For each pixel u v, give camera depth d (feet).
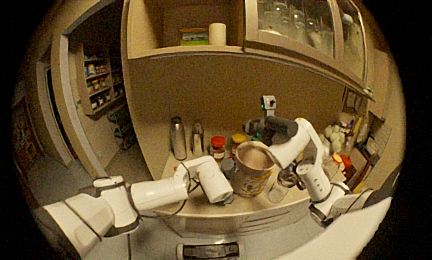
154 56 1.182
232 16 1.278
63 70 1.711
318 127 2.563
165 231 3.069
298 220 2.740
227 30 1.637
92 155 3.538
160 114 2.419
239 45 1.142
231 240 2.859
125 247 2.065
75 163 4.832
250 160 2.058
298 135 0.729
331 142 1.948
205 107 2.352
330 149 1.892
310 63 1.022
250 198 1.700
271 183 1.917
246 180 1.526
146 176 5.249
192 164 1.013
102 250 1.473
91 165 3.502
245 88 2.163
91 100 3.649
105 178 0.598
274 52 1.019
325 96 2.124
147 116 2.438
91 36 2.858
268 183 1.926
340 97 2.079
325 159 1.981
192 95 2.237
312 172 0.678
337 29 0.618
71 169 4.282
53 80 1.628
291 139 0.745
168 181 0.861
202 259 1.980
